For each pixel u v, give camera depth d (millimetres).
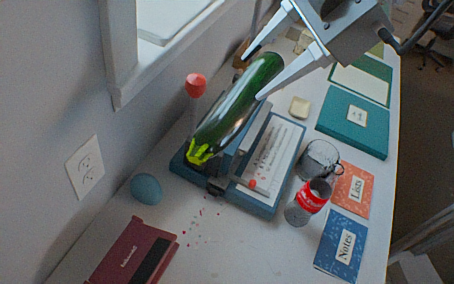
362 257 657
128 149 617
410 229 1759
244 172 689
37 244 448
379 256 665
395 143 918
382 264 654
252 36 703
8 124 303
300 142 782
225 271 588
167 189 677
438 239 1352
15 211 370
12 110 301
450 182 2078
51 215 455
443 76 3079
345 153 850
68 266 537
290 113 899
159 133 740
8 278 415
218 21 778
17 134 322
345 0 292
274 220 677
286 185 743
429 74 3035
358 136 871
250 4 991
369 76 1123
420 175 2063
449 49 3366
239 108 363
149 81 531
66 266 537
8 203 352
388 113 984
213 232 634
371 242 685
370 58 1214
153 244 508
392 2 299
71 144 430
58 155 412
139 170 694
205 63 831
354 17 279
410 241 1204
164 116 721
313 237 668
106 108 475
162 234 523
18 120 315
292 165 730
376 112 972
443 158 2229
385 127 928
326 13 302
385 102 1037
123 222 612
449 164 2200
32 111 330
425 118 2510
